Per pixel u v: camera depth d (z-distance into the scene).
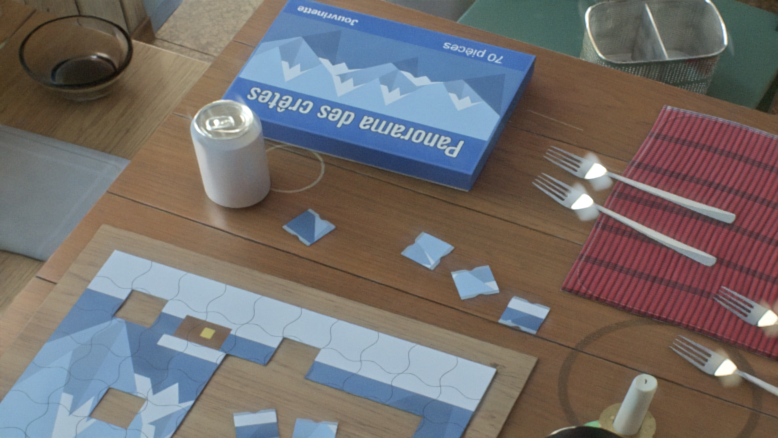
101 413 1.472
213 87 1.708
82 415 1.468
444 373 1.495
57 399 1.478
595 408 1.480
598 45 2.065
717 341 1.523
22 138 2.005
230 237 1.593
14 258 1.904
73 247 1.586
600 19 2.005
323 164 1.648
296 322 1.528
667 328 1.532
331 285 1.560
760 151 1.655
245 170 1.534
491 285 1.557
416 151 1.599
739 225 1.601
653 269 1.569
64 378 1.491
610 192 1.627
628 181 1.624
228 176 1.539
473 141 1.606
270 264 1.574
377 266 1.573
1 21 2.128
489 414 1.472
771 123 1.681
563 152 1.645
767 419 1.474
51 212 1.939
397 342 1.515
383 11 1.774
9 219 1.931
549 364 1.508
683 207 1.613
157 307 1.540
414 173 1.621
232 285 1.555
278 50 1.678
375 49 1.679
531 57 1.673
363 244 1.588
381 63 1.667
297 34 1.691
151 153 1.655
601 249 1.582
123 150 2.001
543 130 1.675
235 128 1.492
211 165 1.525
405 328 1.526
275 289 1.552
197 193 1.625
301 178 1.637
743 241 1.589
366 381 1.490
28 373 1.494
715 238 1.592
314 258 1.578
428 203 1.618
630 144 1.664
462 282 1.559
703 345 1.521
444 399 1.479
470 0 2.455
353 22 1.701
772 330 1.527
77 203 1.946
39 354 1.506
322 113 1.627
